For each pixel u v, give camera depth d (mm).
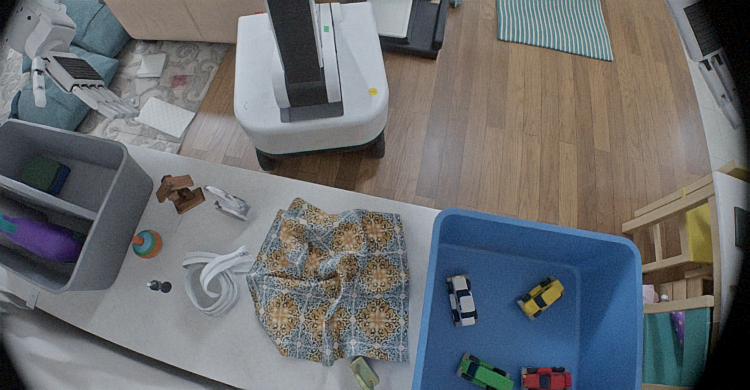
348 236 571
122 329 535
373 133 1153
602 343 459
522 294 544
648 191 1343
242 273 569
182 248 585
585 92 1530
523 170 1388
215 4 1352
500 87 1542
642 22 1715
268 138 1074
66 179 636
